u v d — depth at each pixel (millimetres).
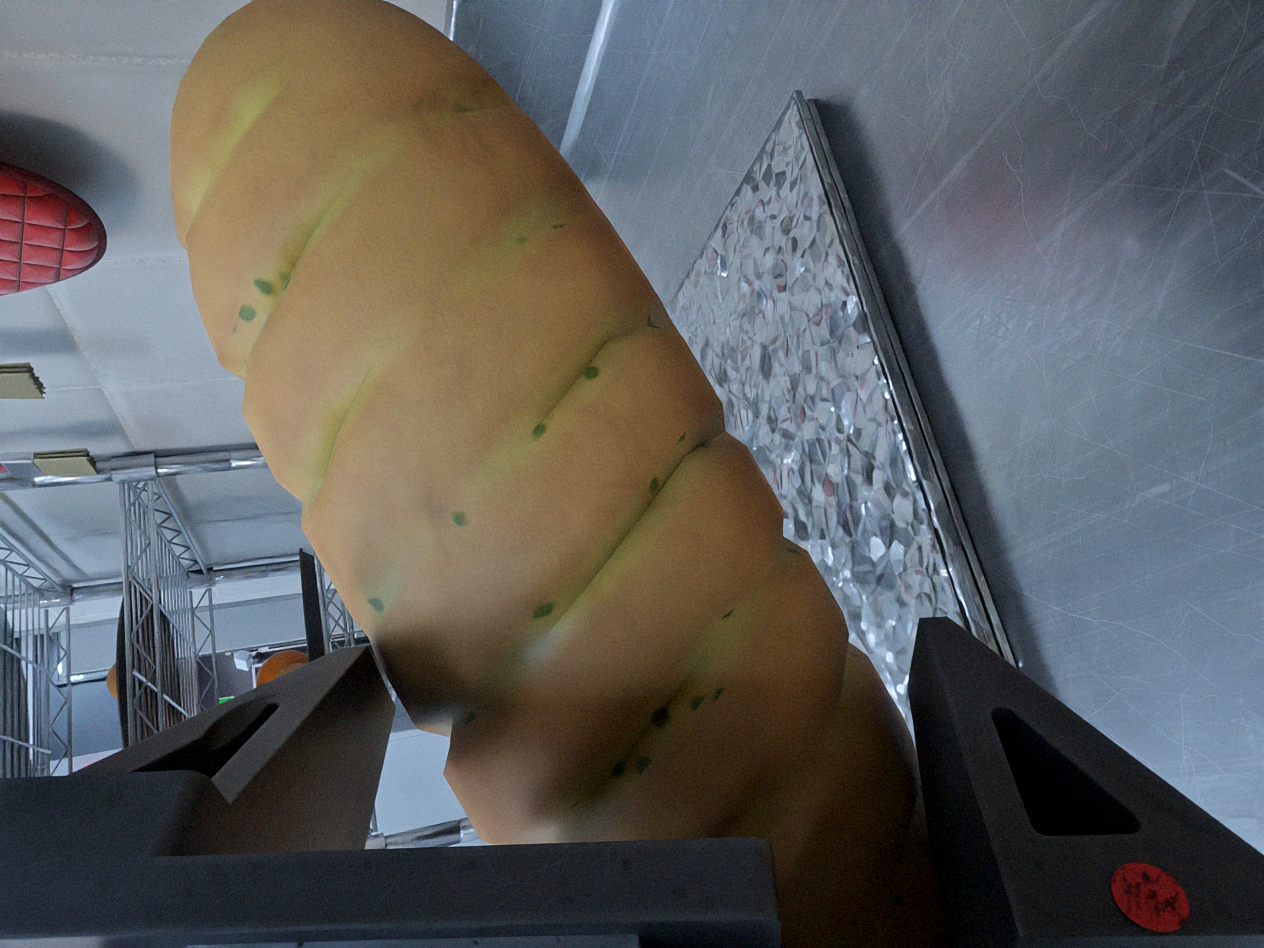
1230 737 225
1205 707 230
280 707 117
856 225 346
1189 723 235
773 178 377
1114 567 252
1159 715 243
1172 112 222
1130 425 242
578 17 568
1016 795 106
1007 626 294
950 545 300
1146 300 234
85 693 5169
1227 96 209
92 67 554
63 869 84
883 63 323
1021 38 263
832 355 349
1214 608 225
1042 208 262
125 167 634
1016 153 269
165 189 662
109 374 876
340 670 127
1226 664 224
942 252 304
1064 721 113
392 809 3169
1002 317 282
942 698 119
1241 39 204
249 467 1068
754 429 417
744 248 408
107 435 988
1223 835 100
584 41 587
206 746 112
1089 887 97
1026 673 288
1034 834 102
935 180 304
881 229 334
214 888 81
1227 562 221
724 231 424
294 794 109
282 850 105
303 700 119
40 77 553
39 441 969
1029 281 270
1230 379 215
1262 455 210
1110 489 250
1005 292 279
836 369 348
